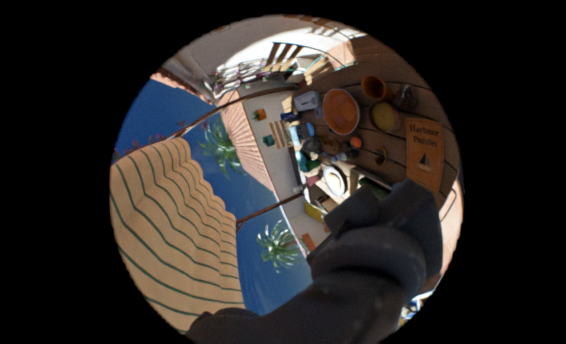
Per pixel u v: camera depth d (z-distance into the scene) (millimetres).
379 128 195
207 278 632
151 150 397
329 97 297
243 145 4630
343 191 581
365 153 340
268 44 267
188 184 1013
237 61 421
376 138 257
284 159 2104
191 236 777
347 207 53
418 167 131
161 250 337
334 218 61
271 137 1743
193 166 1223
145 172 326
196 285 474
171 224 587
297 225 2815
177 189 773
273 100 1423
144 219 252
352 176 446
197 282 510
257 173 5241
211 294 512
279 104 1495
